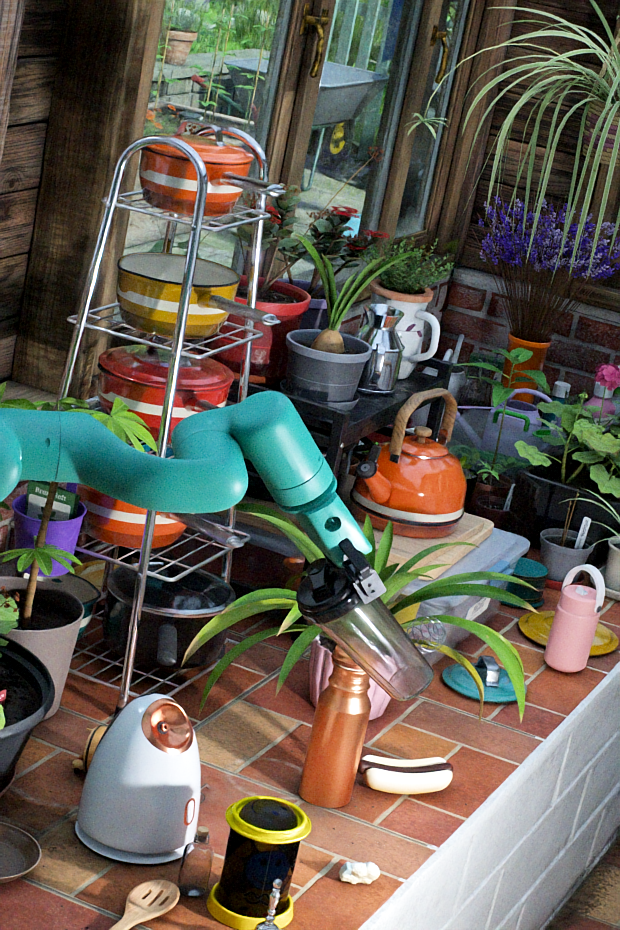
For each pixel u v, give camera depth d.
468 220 4.841
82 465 2.202
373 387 3.439
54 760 2.839
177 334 2.824
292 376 3.315
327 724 2.792
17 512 2.892
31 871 2.545
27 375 3.341
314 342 3.316
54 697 2.676
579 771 3.534
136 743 2.562
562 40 4.625
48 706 2.640
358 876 2.639
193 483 2.191
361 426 3.308
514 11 4.655
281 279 3.628
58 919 2.449
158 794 2.569
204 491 2.198
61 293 3.268
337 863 2.695
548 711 3.271
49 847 2.607
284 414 2.229
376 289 3.504
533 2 4.643
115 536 2.997
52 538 2.896
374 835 2.785
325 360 3.265
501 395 3.979
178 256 3.013
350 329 4.381
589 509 3.892
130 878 2.571
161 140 2.776
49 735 2.908
